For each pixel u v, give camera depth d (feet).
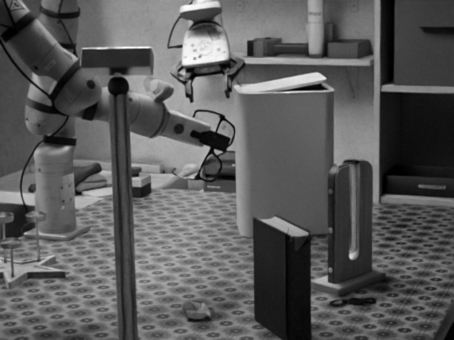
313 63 11.188
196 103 12.469
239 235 8.497
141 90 12.692
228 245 8.213
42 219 7.604
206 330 6.374
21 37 6.198
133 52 4.430
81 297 7.032
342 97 11.826
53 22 8.036
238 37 12.128
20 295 7.096
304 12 11.796
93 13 12.725
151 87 6.739
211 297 6.983
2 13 6.217
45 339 6.273
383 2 10.434
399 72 10.457
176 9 12.334
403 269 7.509
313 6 11.139
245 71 12.176
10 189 12.159
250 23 12.045
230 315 6.629
